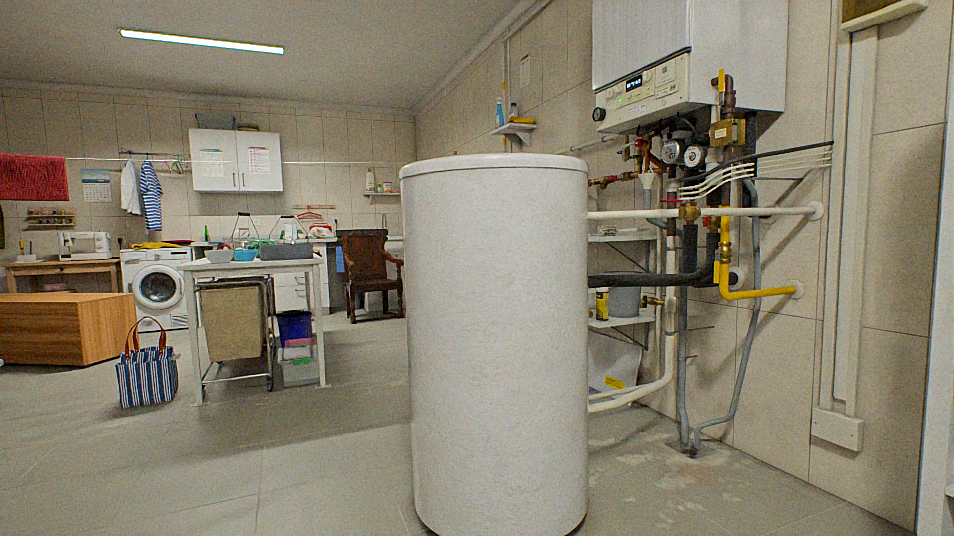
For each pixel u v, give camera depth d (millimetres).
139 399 2607
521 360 1232
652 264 2303
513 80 3531
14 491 1749
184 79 4700
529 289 1218
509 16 3459
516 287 1210
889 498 1433
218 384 2958
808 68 1572
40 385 3038
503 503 1268
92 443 2146
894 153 1366
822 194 1557
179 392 2824
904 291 1365
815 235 1585
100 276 4992
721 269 1511
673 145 1677
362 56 4219
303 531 1466
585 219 1349
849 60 1443
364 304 5786
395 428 2219
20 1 3095
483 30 3740
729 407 1944
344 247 5132
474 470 1271
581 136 2779
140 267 4578
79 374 3264
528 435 1256
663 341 2267
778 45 1610
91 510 1612
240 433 2211
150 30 3576
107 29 3540
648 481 1699
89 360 3446
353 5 3273
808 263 1612
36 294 3914
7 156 3240
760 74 1589
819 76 1541
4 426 2374
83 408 2599
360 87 5112
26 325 3465
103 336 3553
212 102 5251
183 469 1881
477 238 1200
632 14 1666
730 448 1931
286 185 5616
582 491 1399
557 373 1276
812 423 1595
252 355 2797
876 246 1422
